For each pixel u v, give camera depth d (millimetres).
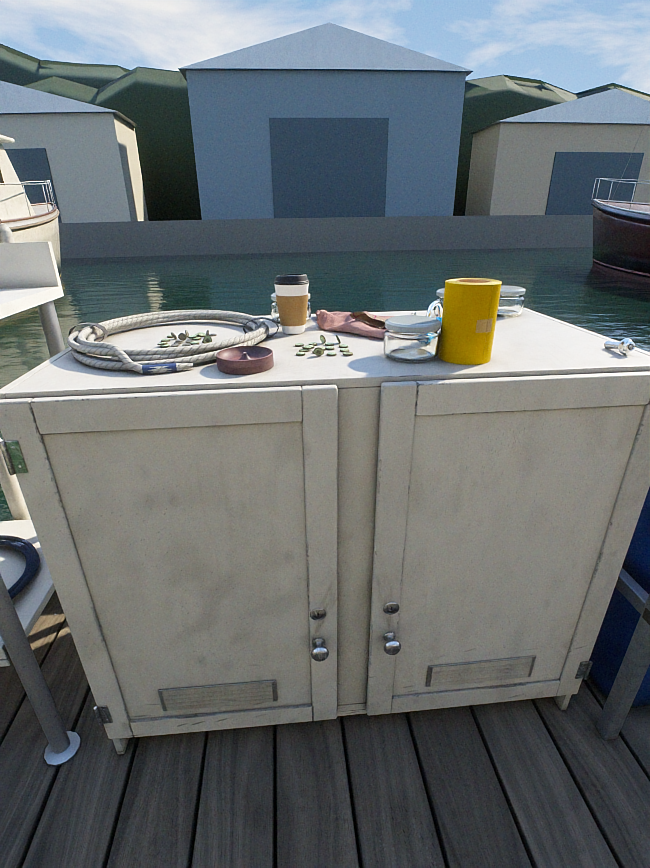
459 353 678
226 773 905
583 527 771
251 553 732
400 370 661
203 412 617
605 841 792
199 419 621
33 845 798
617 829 806
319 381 631
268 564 745
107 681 819
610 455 713
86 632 765
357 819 832
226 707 886
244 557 734
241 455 656
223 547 722
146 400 603
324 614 793
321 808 848
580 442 698
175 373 664
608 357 708
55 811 846
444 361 699
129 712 868
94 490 659
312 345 785
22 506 1218
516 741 952
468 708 1019
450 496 719
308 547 730
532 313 1037
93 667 801
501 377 653
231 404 616
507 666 901
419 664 882
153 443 636
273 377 640
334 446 657
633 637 852
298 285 830
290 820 831
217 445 646
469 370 656
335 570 755
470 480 710
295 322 862
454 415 659
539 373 656
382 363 694
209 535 710
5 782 891
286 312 853
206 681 850
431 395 636
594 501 750
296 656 842
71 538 686
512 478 715
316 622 801
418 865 768
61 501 660
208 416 621
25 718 1010
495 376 651
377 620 813
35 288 957
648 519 861
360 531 747
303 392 618
